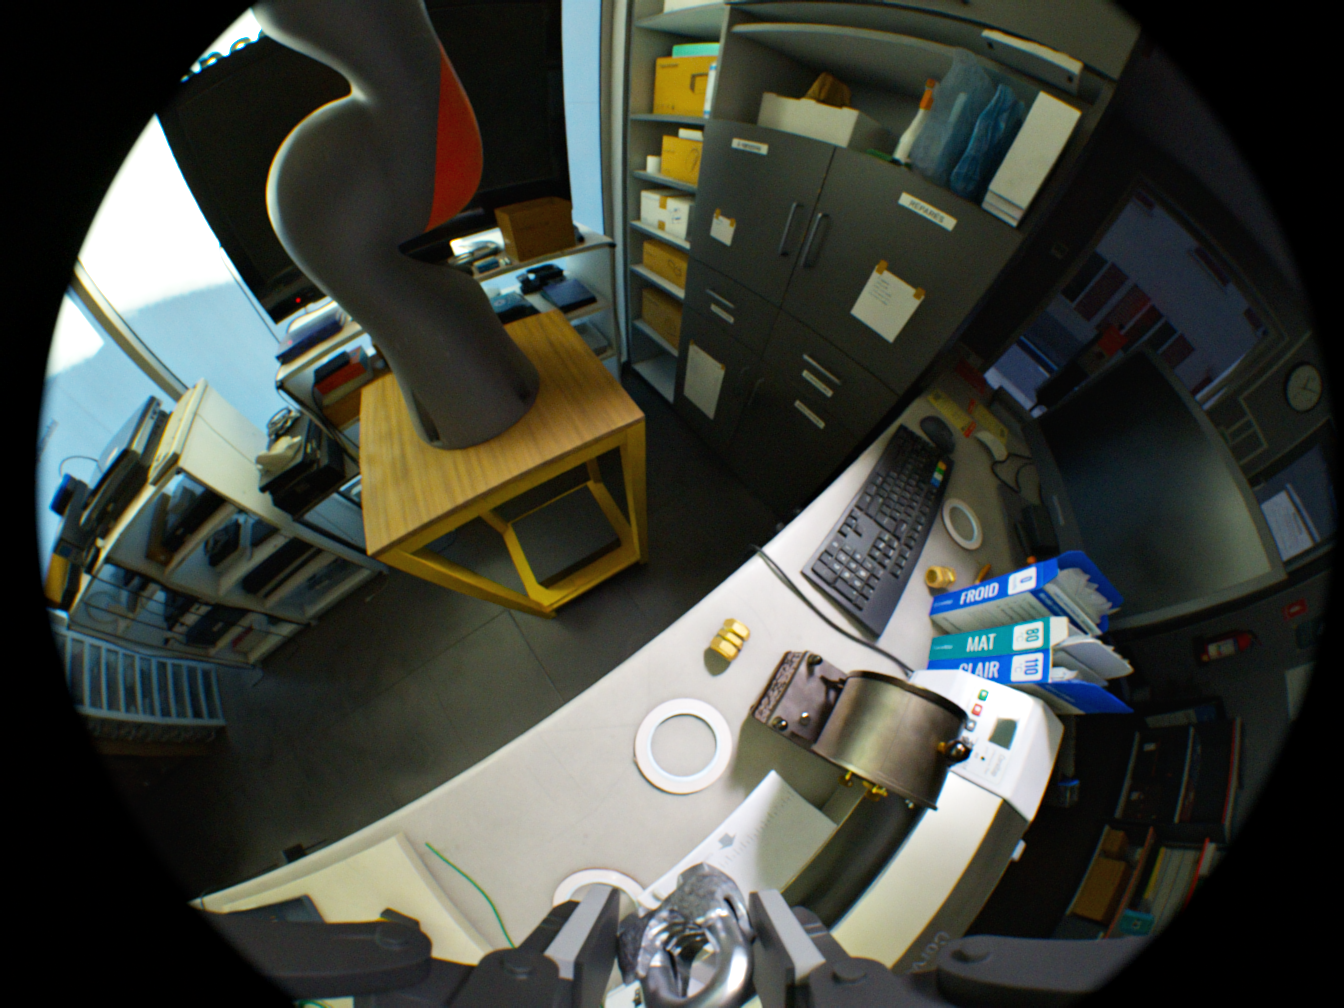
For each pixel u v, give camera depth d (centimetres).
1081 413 39.0
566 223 66.8
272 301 36.0
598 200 101.0
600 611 116.0
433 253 61.3
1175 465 19.4
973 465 56.7
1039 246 93.0
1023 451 63.8
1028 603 24.9
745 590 38.5
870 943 9.3
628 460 56.9
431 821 19.5
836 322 68.4
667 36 48.5
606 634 112.0
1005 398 74.3
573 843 21.6
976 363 154.6
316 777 57.0
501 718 90.4
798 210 57.3
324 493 67.7
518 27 26.4
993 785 15.3
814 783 27.2
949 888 10.4
